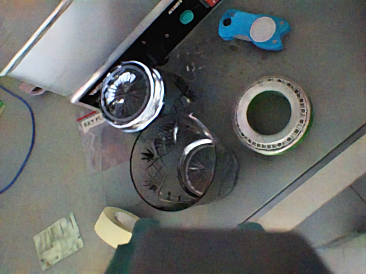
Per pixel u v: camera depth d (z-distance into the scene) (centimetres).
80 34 35.1
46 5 32.7
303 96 36.9
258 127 39.7
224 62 42.3
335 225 108.2
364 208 105.7
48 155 51.7
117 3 34.7
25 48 33.5
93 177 47.9
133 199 45.0
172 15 39.4
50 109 52.7
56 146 51.3
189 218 41.6
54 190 50.4
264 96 39.3
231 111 41.2
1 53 34.4
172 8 38.7
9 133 55.6
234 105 39.4
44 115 53.1
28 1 33.8
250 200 39.0
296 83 37.0
